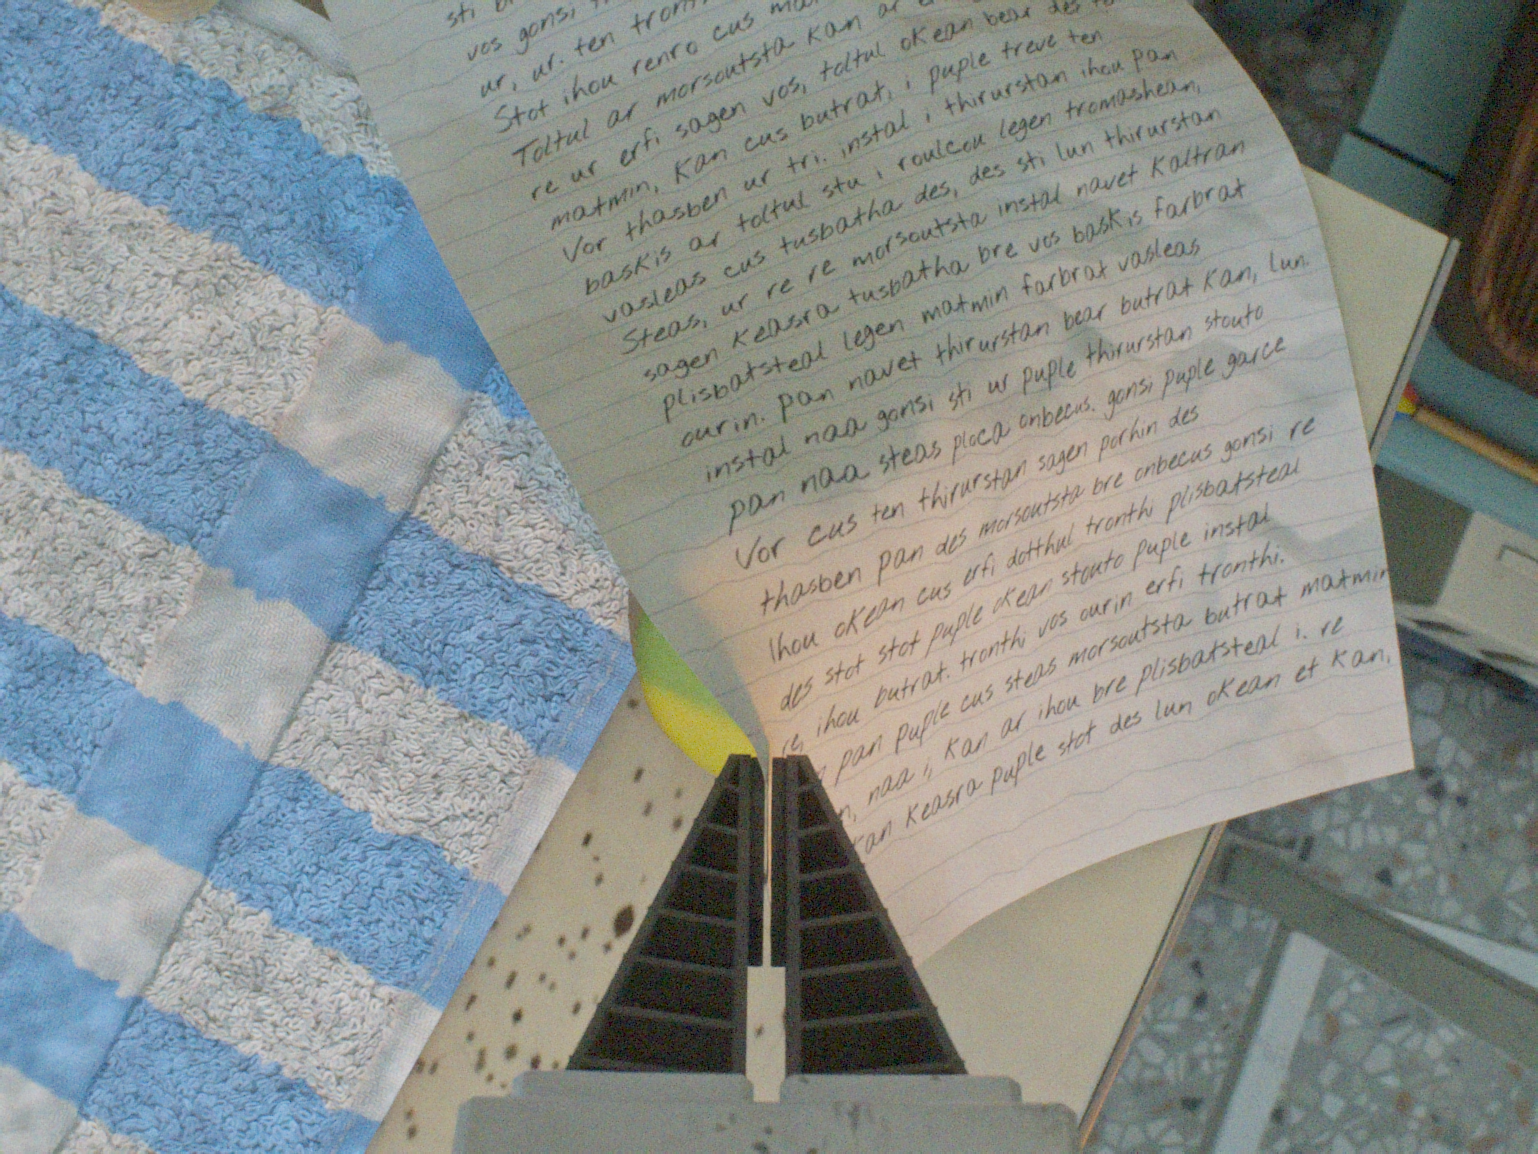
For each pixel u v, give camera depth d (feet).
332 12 1.161
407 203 1.169
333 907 1.179
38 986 1.166
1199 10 3.881
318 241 1.165
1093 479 1.163
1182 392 1.193
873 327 1.101
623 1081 0.804
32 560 1.158
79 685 1.162
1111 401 1.163
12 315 1.152
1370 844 3.966
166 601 1.165
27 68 1.148
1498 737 3.982
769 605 1.034
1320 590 1.233
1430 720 3.968
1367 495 1.233
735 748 1.129
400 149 1.153
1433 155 2.414
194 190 1.158
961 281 1.127
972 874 1.148
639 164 1.153
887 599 1.067
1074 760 1.190
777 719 1.034
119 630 1.163
